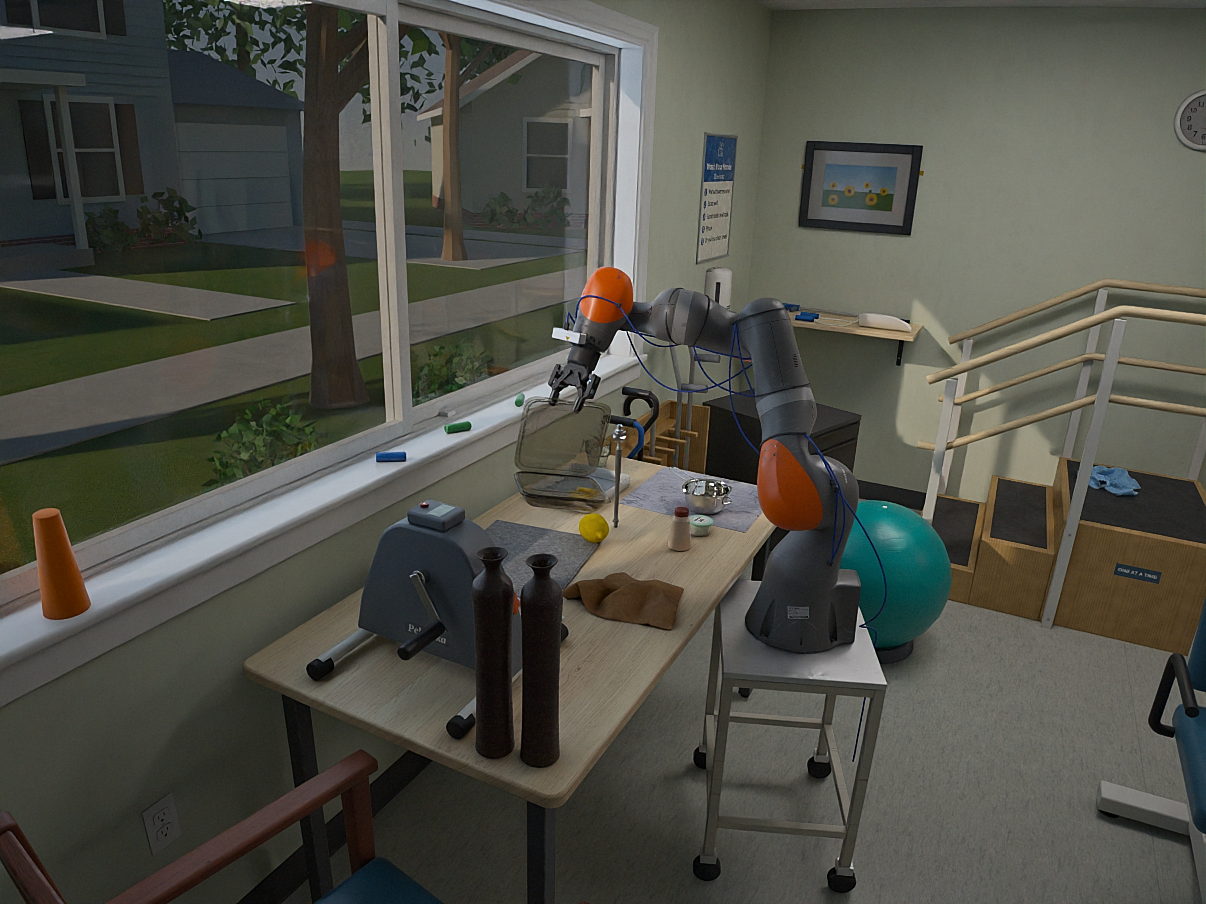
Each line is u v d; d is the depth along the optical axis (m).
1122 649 3.110
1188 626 3.037
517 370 2.754
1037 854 2.147
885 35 3.770
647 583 1.913
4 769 1.283
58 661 1.326
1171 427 3.688
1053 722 2.684
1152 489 3.475
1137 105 3.396
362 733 2.129
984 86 3.645
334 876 2.023
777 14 3.958
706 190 3.602
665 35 2.966
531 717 1.356
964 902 2.000
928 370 4.124
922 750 2.545
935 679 2.906
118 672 1.450
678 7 3.020
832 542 1.898
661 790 2.357
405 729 1.466
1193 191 3.391
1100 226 3.595
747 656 1.900
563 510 2.394
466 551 1.512
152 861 1.584
